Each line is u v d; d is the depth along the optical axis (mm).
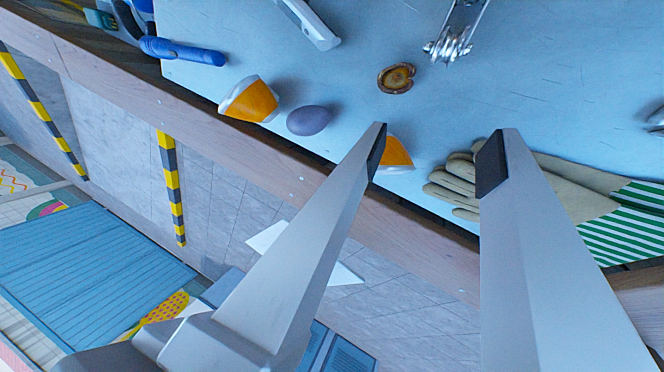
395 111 281
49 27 528
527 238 51
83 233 5427
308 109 288
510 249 54
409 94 263
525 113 225
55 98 3703
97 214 5939
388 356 3221
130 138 3565
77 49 496
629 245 225
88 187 5808
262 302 52
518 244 51
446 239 341
